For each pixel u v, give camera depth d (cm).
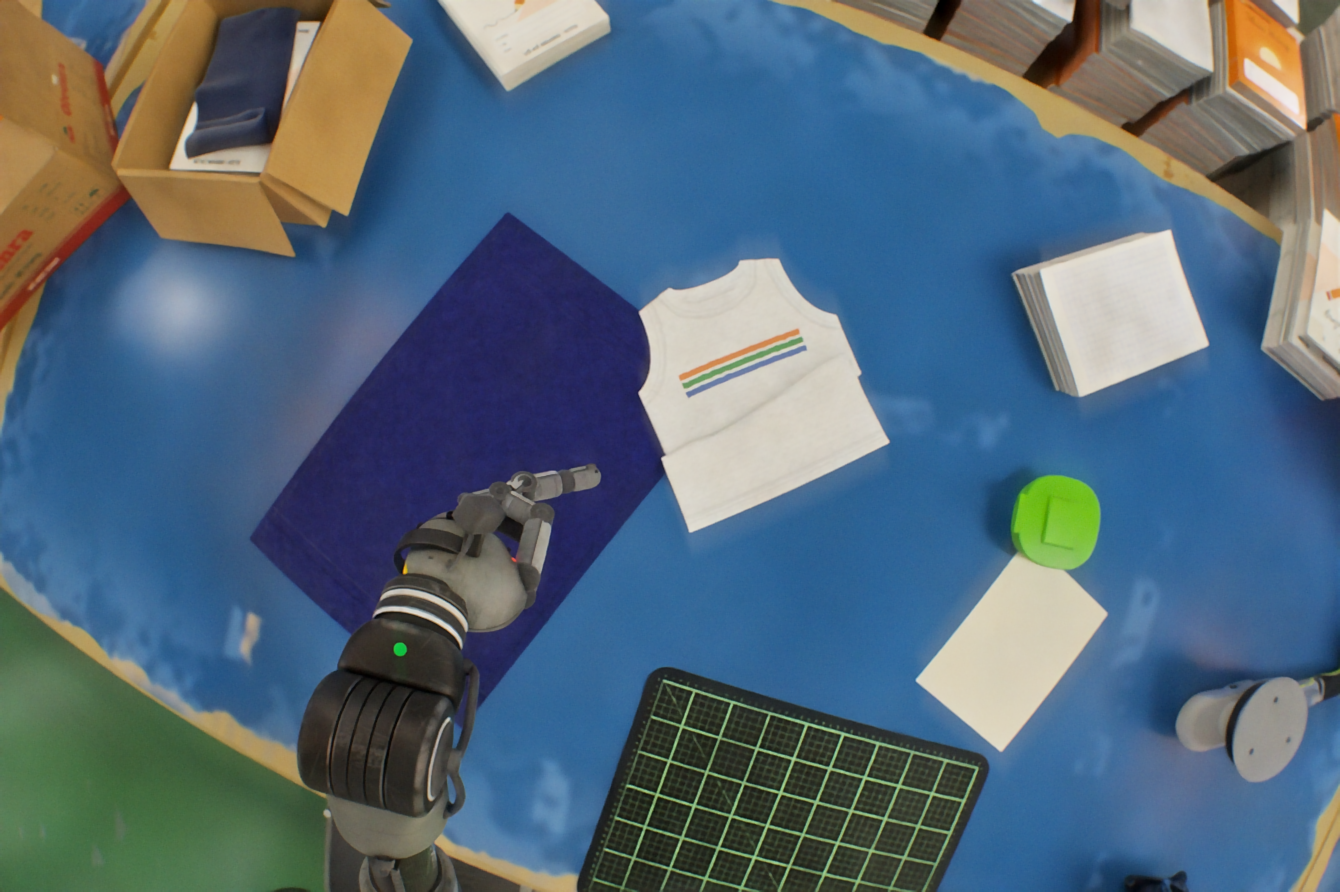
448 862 47.6
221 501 85.1
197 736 158.0
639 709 83.8
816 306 86.3
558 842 83.1
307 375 85.9
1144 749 83.5
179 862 156.1
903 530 85.0
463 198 87.0
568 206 86.9
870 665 84.2
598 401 85.5
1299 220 99.8
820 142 87.3
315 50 70.4
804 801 83.2
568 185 87.0
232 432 85.6
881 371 85.9
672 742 83.6
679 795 83.2
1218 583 84.6
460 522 38.6
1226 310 86.4
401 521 84.8
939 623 84.5
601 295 86.1
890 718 83.9
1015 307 86.3
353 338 86.1
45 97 67.2
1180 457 85.4
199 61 78.5
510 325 85.9
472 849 83.0
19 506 85.0
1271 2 81.2
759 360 85.7
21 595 84.4
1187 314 80.8
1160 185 87.3
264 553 84.6
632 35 88.1
